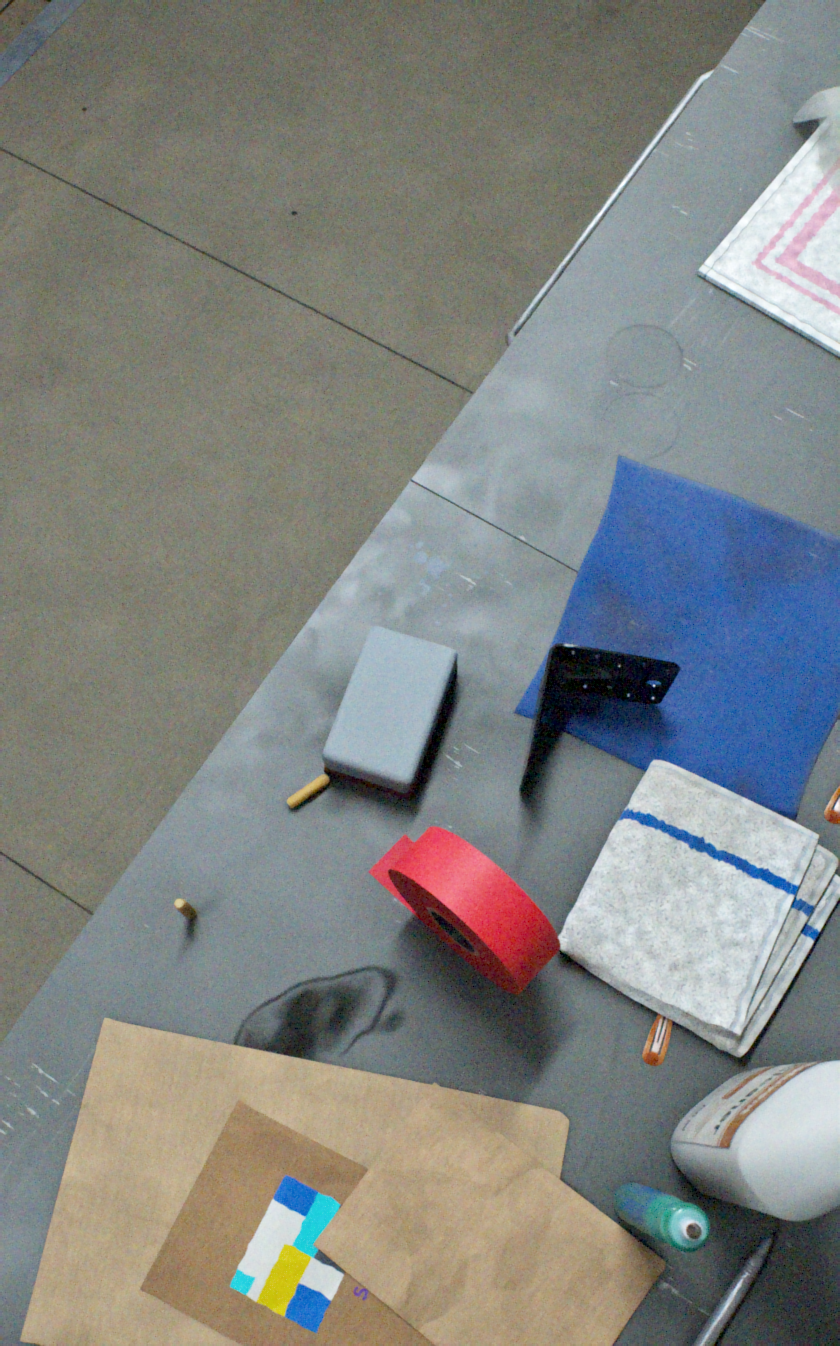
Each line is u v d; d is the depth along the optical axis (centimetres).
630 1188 59.6
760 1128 48.6
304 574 172.2
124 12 204.0
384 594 72.0
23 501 176.8
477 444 74.7
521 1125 62.9
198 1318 60.6
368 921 66.4
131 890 67.2
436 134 194.4
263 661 168.5
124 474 177.6
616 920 64.3
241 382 181.7
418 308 184.7
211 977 65.7
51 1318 60.9
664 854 65.3
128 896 67.1
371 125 195.3
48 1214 62.5
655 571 71.9
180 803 68.6
